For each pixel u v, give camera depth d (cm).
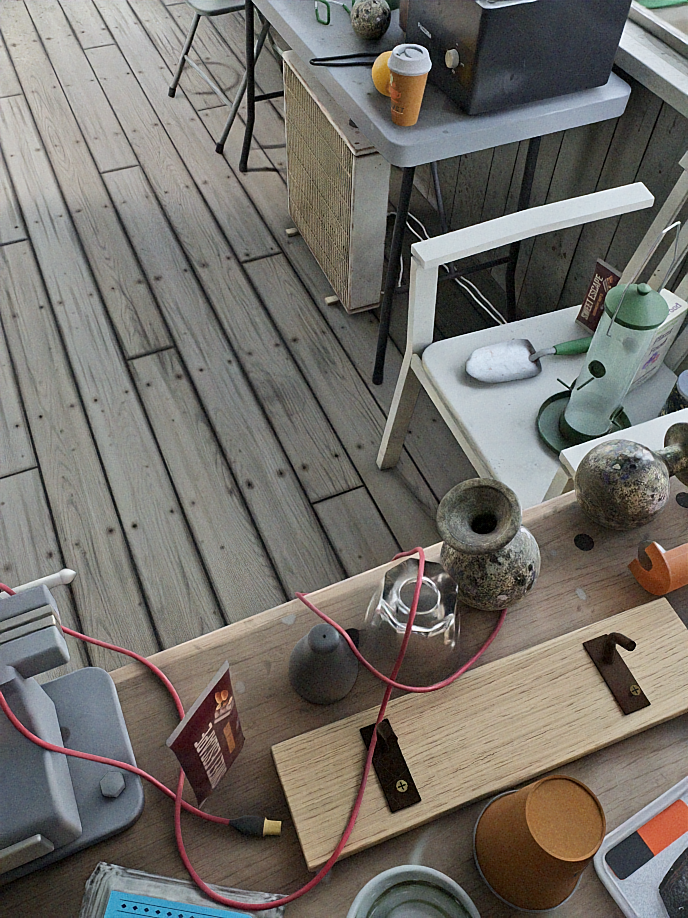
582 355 149.5
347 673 58.9
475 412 140.2
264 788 57.7
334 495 179.8
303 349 208.7
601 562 70.1
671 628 64.2
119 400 196.2
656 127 152.0
